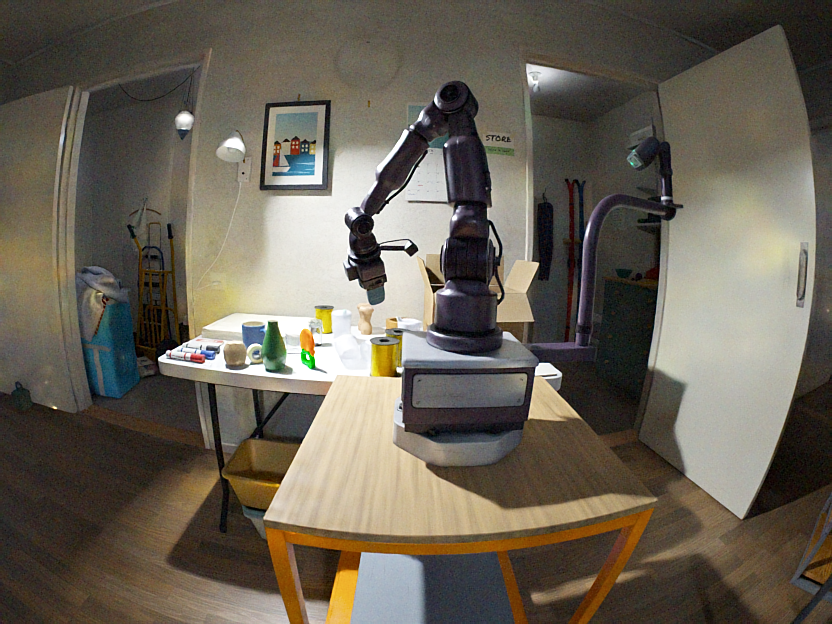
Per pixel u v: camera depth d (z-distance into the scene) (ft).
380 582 2.145
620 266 9.660
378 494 1.378
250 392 5.094
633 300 7.142
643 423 5.029
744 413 2.813
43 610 1.023
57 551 1.892
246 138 4.897
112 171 9.573
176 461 4.555
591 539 3.014
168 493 3.738
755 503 2.296
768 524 1.788
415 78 4.829
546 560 2.852
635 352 6.854
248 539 3.236
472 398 1.639
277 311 5.021
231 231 4.969
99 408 5.505
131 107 9.526
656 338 5.274
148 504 3.381
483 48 4.788
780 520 1.696
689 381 4.086
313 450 1.724
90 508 2.859
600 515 1.063
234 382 2.975
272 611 2.208
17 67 4.810
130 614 1.593
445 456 1.593
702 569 1.798
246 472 3.634
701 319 4.018
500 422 1.649
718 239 3.725
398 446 1.795
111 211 9.643
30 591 1.131
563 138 11.325
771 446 2.166
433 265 4.750
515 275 4.502
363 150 4.893
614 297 7.978
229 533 3.271
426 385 1.649
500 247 1.850
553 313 11.508
